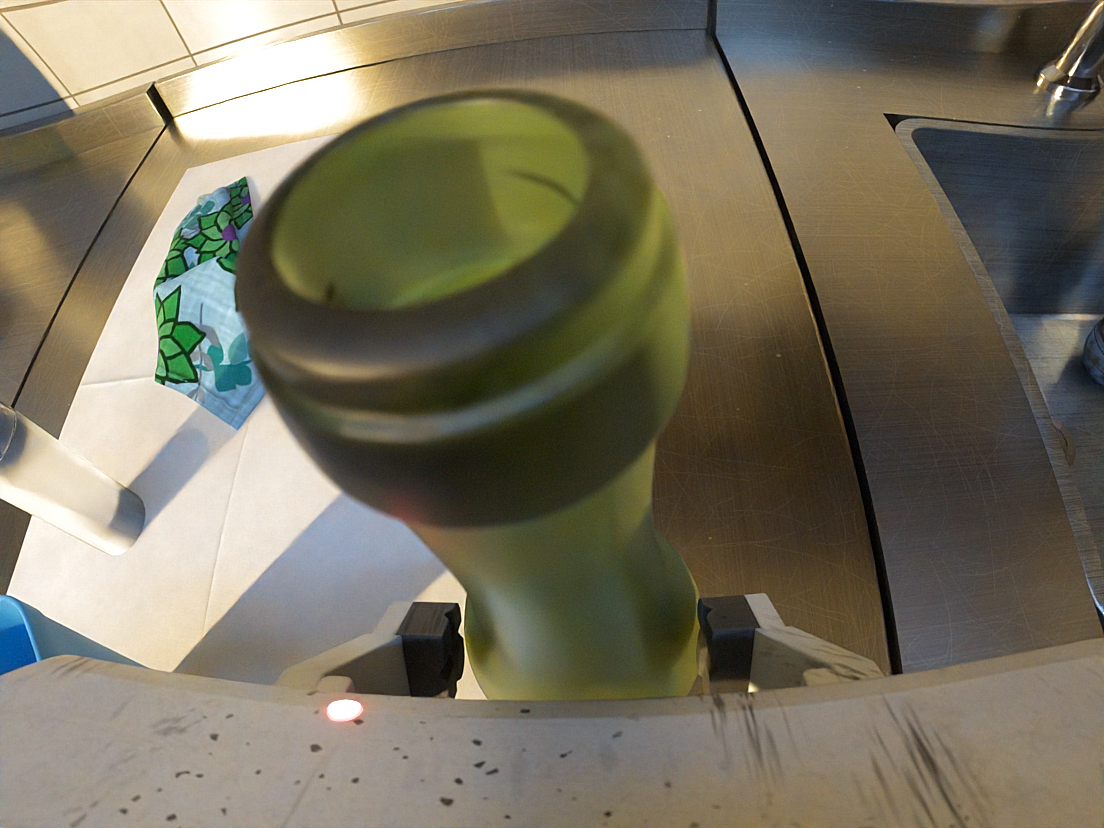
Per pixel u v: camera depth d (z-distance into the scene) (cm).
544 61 42.5
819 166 33.6
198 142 44.2
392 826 5.7
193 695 7.7
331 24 43.5
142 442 29.2
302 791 6.1
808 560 22.8
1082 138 34.2
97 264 38.0
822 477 24.3
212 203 37.0
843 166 33.5
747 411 26.2
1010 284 48.7
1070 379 48.3
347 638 23.2
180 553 25.8
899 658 20.5
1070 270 46.0
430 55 45.3
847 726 6.8
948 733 6.3
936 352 26.6
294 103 44.5
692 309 29.2
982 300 27.8
